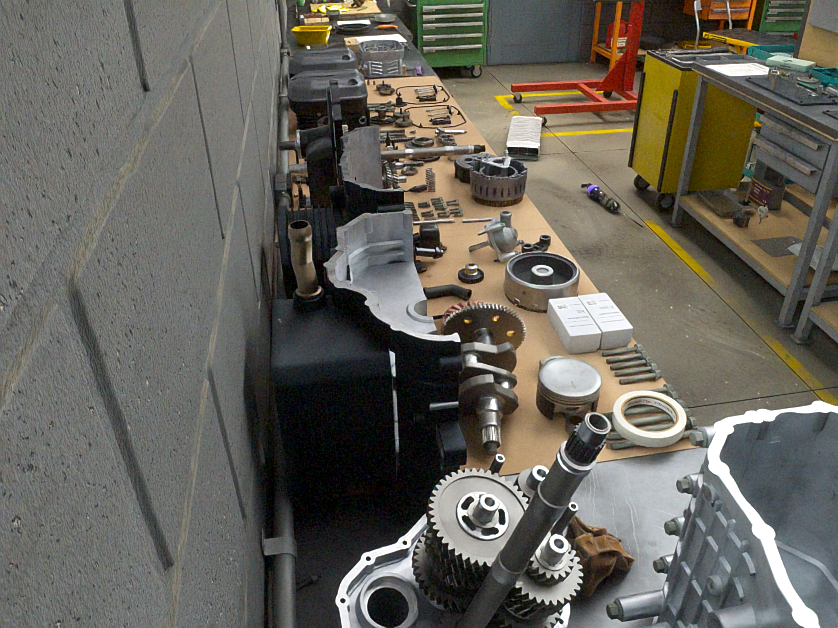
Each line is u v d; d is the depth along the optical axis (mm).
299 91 2070
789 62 3242
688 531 572
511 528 593
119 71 355
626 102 5333
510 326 1079
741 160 3846
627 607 651
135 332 338
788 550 664
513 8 6775
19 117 224
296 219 1118
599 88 5599
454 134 2127
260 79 1446
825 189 2608
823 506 624
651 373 1091
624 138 5090
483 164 1725
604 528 787
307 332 753
